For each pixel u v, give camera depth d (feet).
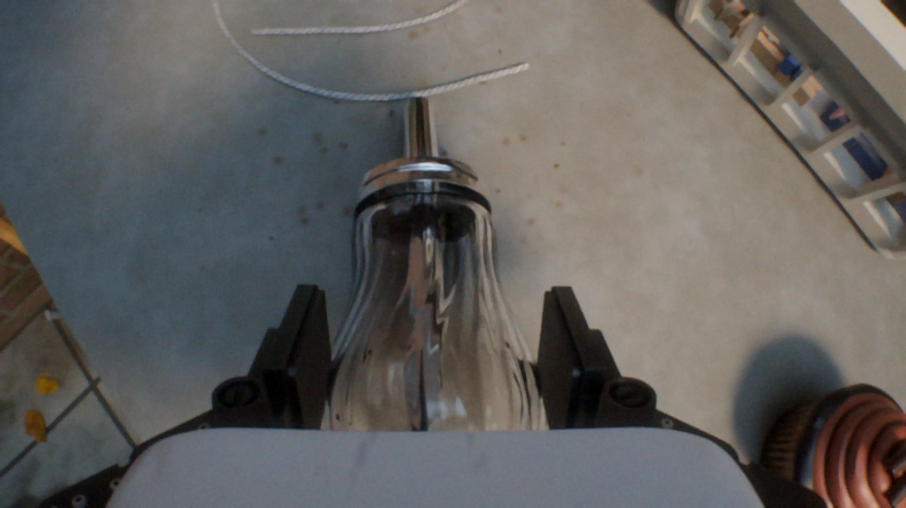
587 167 0.777
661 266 0.747
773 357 0.724
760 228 0.777
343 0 0.824
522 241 0.740
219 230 0.710
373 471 0.242
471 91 0.795
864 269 0.776
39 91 0.744
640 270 0.743
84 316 0.660
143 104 0.751
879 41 0.491
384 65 0.796
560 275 0.732
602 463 0.252
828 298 0.757
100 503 0.280
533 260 0.734
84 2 0.795
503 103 0.794
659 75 0.833
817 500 0.303
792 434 0.629
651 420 0.347
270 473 0.236
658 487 0.238
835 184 0.767
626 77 0.826
